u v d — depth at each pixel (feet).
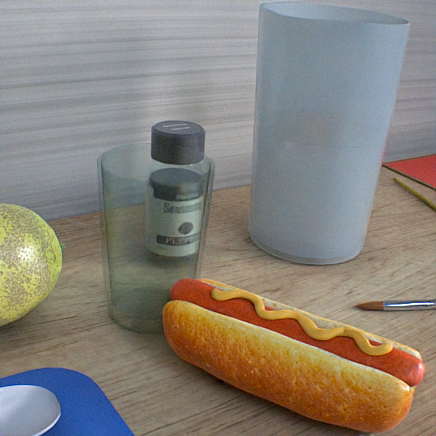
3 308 1.197
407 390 0.998
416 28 2.437
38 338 1.273
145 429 1.061
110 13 1.735
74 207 1.912
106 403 1.099
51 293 1.434
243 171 2.226
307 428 1.089
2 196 1.768
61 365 1.200
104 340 1.287
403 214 2.006
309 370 1.049
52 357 1.220
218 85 2.030
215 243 1.727
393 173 2.363
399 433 1.086
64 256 1.598
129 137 1.925
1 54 1.611
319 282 1.570
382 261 1.697
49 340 1.270
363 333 1.113
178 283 1.216
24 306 1.240
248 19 1.994
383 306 1.456
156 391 1.155
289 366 1.062
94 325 1.333
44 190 1.835
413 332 1.388
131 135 1.926
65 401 1.093
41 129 1.757
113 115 1.866
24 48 1.640
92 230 1.745
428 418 1.125
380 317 1.439
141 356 1.248
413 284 1.590
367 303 1.458
